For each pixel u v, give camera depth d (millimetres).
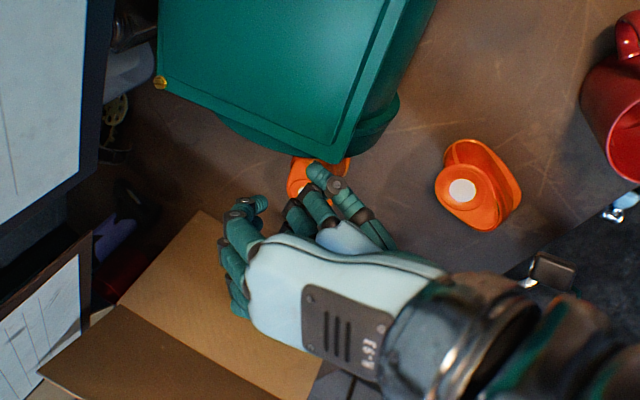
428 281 131
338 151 218
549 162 377
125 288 702
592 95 292
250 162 509
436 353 103
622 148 305
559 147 364
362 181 470
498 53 332
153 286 490
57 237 770
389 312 130
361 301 135
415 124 402
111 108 498
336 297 140
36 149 161
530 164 385
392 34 170
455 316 107
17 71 127
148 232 697
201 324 488
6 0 108
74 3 131
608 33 292
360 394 1965
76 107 170
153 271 503
